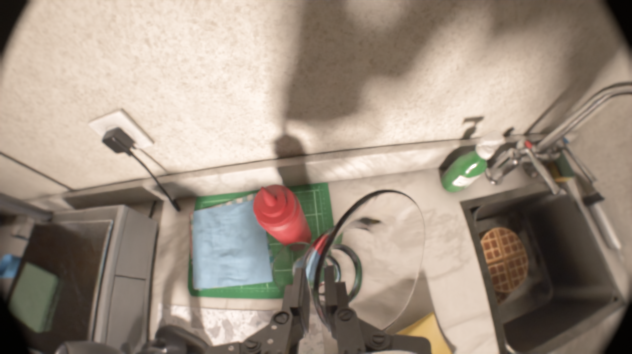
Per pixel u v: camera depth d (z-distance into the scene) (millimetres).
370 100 277
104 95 193
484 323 264
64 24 111
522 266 379
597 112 299
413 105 289
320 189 422
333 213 398
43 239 257
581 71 206
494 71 227
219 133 301
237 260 356
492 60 211
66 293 206
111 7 117
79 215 297
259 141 330
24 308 179
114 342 208
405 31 187
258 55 202
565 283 347
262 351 78
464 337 259
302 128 316
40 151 240
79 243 252
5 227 382
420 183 415
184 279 345
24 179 300
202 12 149
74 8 105
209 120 274
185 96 230
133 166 336
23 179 299
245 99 253
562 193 370
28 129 193
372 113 300
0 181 285
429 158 389
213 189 411
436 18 171
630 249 236
